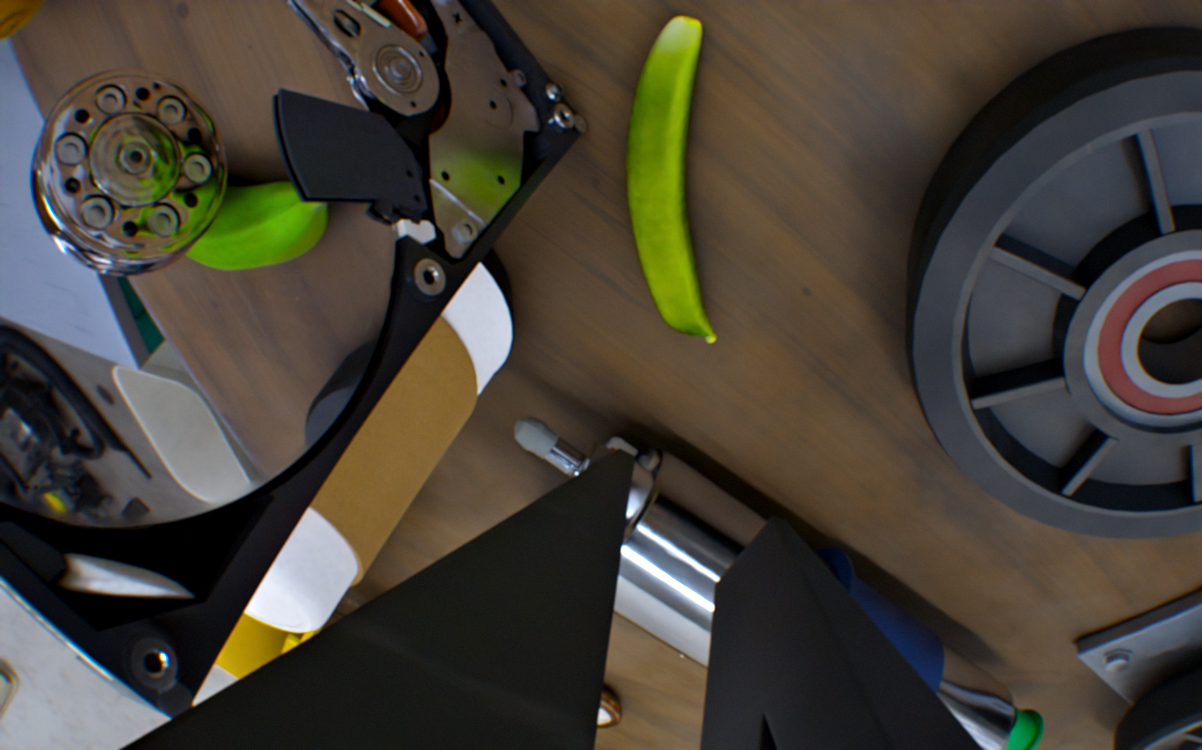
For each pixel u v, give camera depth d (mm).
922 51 134
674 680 363
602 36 153
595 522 52
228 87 98
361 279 113
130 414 78
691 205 178
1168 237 120
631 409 233
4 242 66
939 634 272
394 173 121
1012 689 289
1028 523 217
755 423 222
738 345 203
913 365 161
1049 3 117
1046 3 117
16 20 67
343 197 112
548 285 208
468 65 143
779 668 58
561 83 164
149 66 86
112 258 77
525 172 157
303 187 106
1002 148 121
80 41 76
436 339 176
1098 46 112
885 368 194
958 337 153
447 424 182
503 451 268
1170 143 113
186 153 88
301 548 142
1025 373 159
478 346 191
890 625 225
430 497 306
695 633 213
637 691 386
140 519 77
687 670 350
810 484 233
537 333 222
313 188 107
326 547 147
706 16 143
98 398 75
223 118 96
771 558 66
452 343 180
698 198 176
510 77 153
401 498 169
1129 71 102
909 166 153
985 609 253
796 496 239
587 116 168
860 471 223
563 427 249
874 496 229
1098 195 127
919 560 244
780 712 55
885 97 144
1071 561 222
